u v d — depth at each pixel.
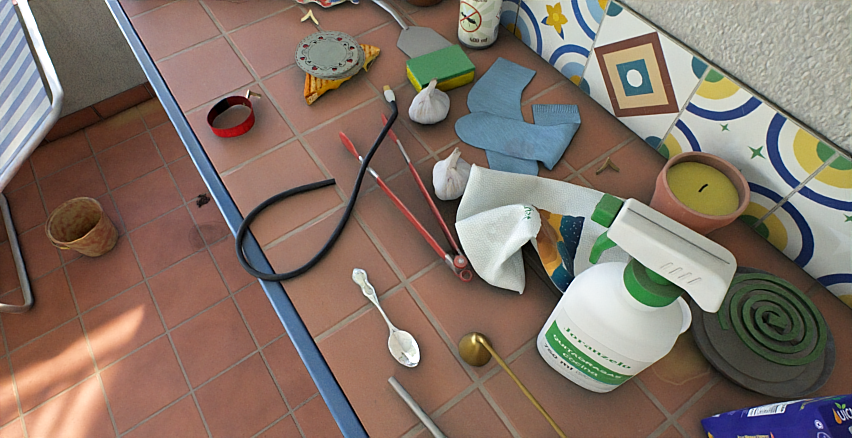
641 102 0.649
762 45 0.491
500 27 0.817
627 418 0.490
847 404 0.343
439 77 0.711
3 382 1.386
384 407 0.501
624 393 0.503
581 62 0.705
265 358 1.408
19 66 1.213
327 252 0.598
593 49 0.673
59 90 1.112
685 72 0.571
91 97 1.836
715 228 0.552
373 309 0.557
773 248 0.588
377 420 0.494
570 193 0.618
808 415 0.350
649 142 0.672
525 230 0.510
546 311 0.552
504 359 0.524
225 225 1.649
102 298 1.517
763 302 0.545
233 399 1.348
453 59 0.731
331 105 0.730
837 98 0.458
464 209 0.603
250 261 0.594
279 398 1.347
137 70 1.864
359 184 0.633
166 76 0.771
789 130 0.503
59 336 1.455
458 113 0.716
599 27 0.646
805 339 0.489
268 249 0.602
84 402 1.353
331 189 0.648
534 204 0.625
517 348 0.530
